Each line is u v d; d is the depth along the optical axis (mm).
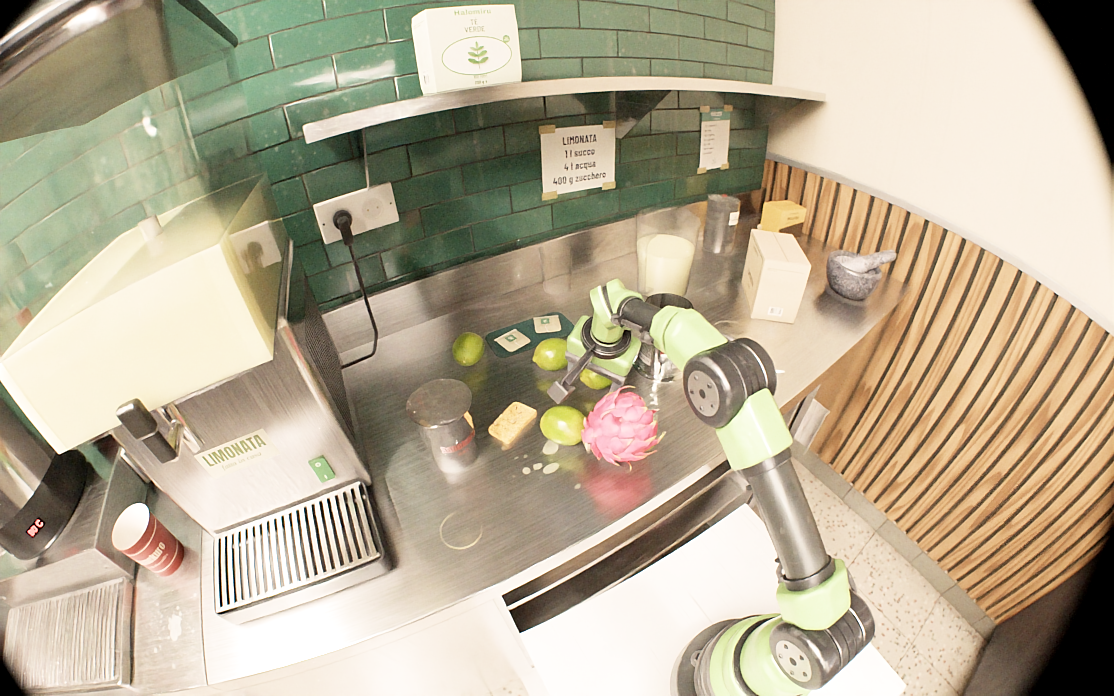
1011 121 420
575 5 660
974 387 719
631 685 442
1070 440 428
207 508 411
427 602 412
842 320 754
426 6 555
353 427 547
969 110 512
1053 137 330
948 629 736
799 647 234
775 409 291
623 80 591
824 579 242
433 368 750
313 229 685
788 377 642
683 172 1032
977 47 409
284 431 419
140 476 523
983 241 605
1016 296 551
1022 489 575
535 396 670
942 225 704
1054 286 440
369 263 776
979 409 710
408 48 588
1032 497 544
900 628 823
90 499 400
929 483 908
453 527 492
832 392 786
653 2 716
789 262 688
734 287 889
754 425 288
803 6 770
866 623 222
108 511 400
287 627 376
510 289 939
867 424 1112
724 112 977
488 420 637
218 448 383
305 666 355
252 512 450
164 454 249
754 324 771
